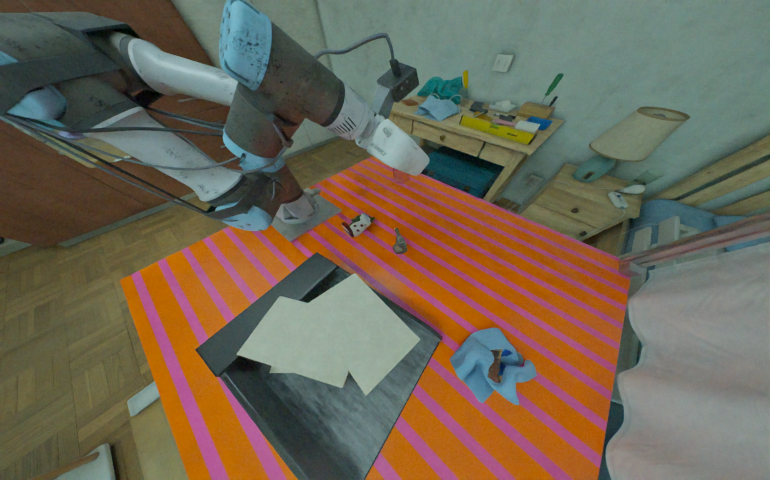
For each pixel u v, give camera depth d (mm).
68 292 1151
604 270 456
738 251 337
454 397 307
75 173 1160
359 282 335
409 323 371
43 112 179
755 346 245
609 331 370
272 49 146
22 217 1125
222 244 500
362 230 504
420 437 278
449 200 618
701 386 245
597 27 786
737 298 275
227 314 387
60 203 1190
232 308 395
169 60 229
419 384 317
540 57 942
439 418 291
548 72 960
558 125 1000
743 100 701
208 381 318
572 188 1000
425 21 1130
